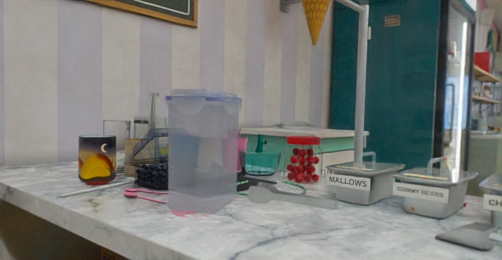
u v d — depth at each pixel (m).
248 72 1.923
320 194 0.839
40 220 1.183
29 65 1.162
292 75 2.215
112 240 0.577
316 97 2.428
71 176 0.984
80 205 0.689
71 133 1.269
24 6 1.143
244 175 1.059
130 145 0.992
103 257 1.280
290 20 2.171
